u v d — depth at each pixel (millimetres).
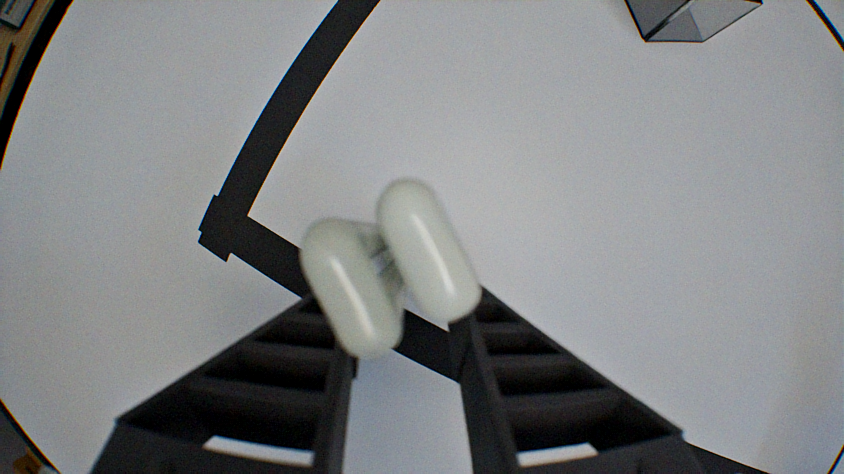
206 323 205
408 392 211
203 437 54
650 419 53
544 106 206
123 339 204
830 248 220
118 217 200
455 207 207
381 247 78
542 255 210
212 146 201
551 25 204
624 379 215
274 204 204
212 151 201
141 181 200
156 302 204
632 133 208
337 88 202
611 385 61
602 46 205
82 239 199
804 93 213
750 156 212
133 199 200
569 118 207
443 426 213
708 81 209
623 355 214
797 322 221
